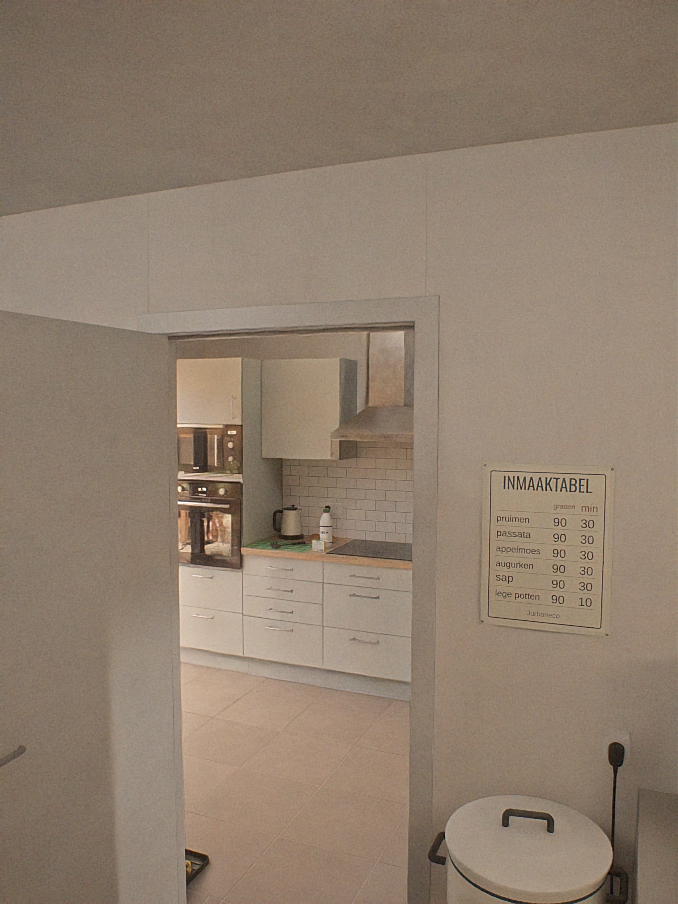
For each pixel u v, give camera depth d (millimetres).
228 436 4798
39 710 1728
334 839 2990
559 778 1798
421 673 1915
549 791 1809
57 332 1758
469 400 1839
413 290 1881
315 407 4828
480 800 1730
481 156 1792
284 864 2816
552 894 1390
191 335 2208
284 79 1429
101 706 1937
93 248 2289
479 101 1528
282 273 2028
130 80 1427
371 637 4468
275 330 2067
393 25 1219
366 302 1921
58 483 1776
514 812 1572
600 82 1423
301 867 2798
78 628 1851
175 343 2299
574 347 1731
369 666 4484
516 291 1778
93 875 1910
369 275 1927
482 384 1824
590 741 1763
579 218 1709
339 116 1617
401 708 4347
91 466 1885
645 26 1201
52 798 1769
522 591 1799
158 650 2173
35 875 1715
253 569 4775
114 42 1271
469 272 1821
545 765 1810
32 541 1701
